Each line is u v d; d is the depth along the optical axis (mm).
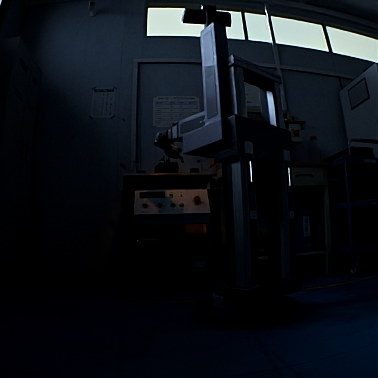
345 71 3141
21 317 1221
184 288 2182
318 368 699
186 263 2038
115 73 2836
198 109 2869
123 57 2867
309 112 3001
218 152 1345
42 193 2617
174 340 1054
